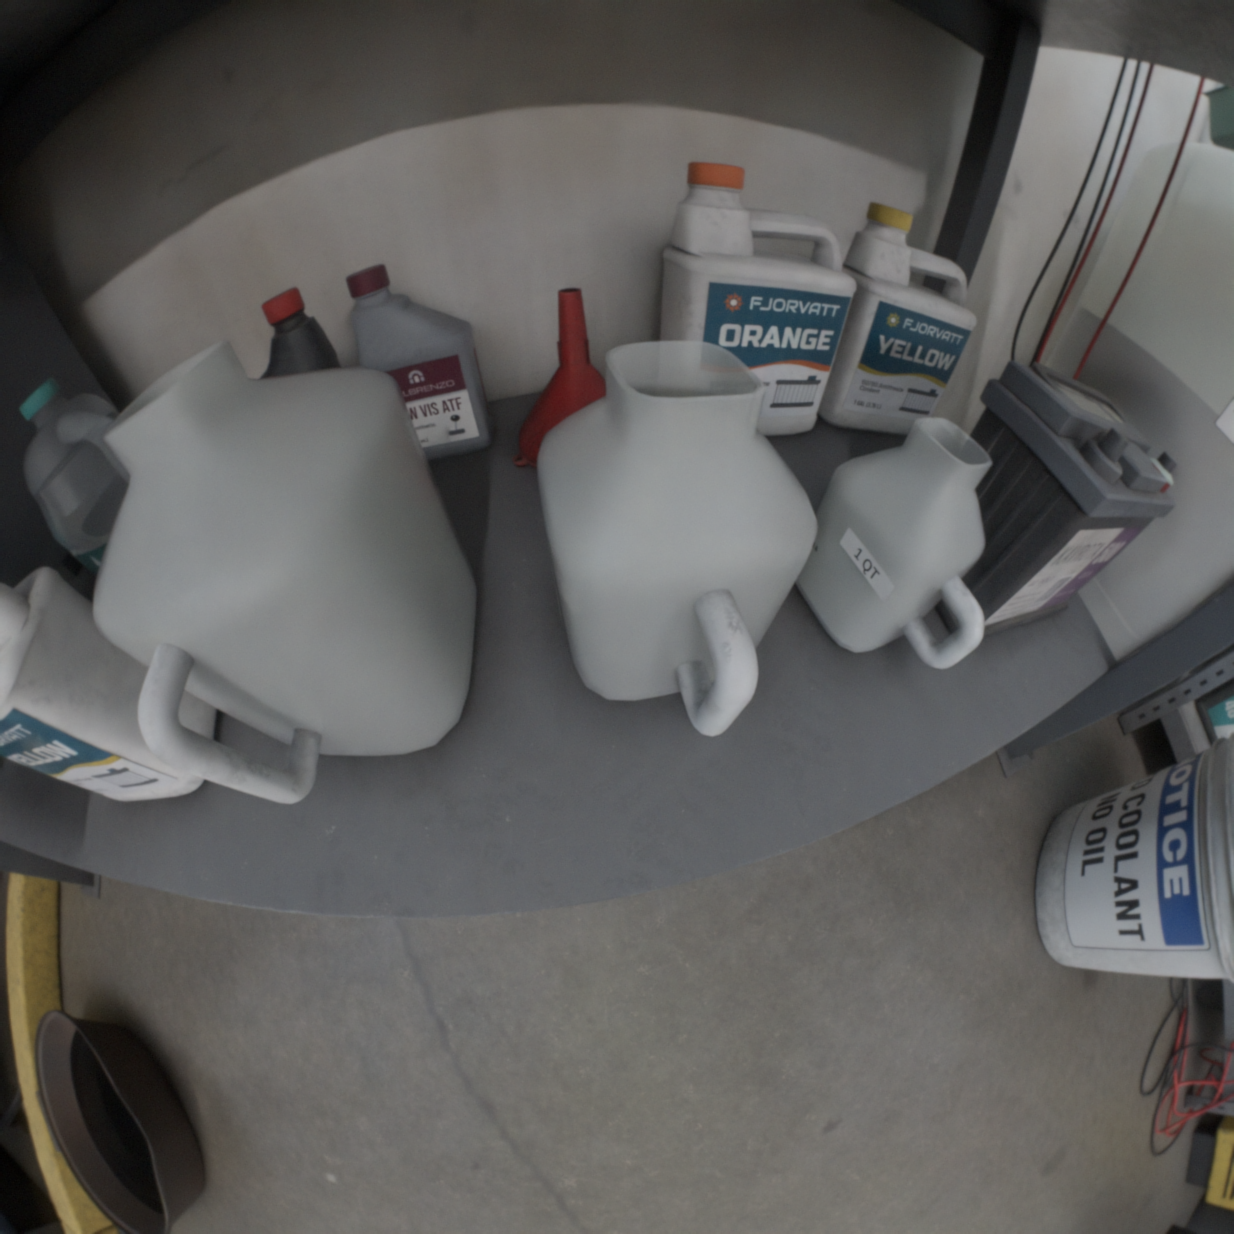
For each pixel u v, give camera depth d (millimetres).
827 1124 212
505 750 265
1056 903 268
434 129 221
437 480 412
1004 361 536
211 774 121
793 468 408
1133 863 177
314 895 207
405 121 203
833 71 164
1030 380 159
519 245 371
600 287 439
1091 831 266
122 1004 209
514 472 411
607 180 313
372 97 166
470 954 356
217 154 142
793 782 246
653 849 230
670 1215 159
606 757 262
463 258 369
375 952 347
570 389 359
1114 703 249
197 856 208
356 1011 303
